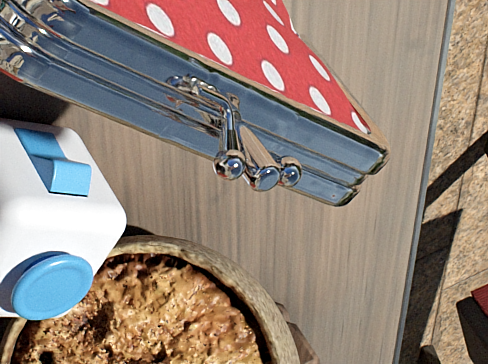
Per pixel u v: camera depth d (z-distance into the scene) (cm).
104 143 31.7
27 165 27.9
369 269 41.8
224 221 36.2
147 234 34.8
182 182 34.1
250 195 36.0
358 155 22.5
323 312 42.1
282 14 24.9
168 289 31.5
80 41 17.5
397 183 39.3
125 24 18.0
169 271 31.7
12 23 17.3
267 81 21.1
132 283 31.8
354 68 34.6
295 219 37.8
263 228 37.3
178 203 34.6
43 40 17.4
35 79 17.6
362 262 41.3
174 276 31.7
